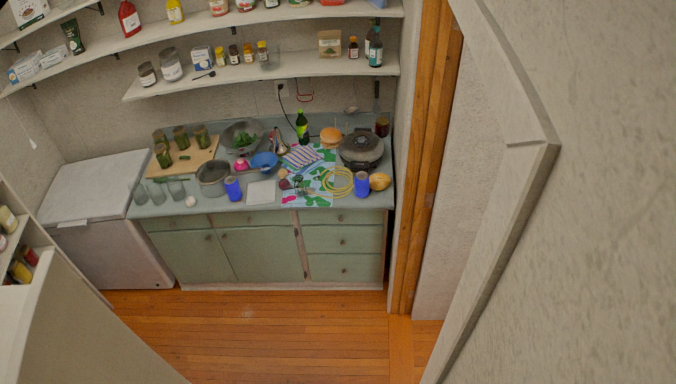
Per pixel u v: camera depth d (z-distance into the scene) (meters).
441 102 1.229
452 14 0.939
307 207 1.892
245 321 2.534
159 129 1.965
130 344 0.458
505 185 0.389
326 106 2.053
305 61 1.670
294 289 2.634
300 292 2.633
